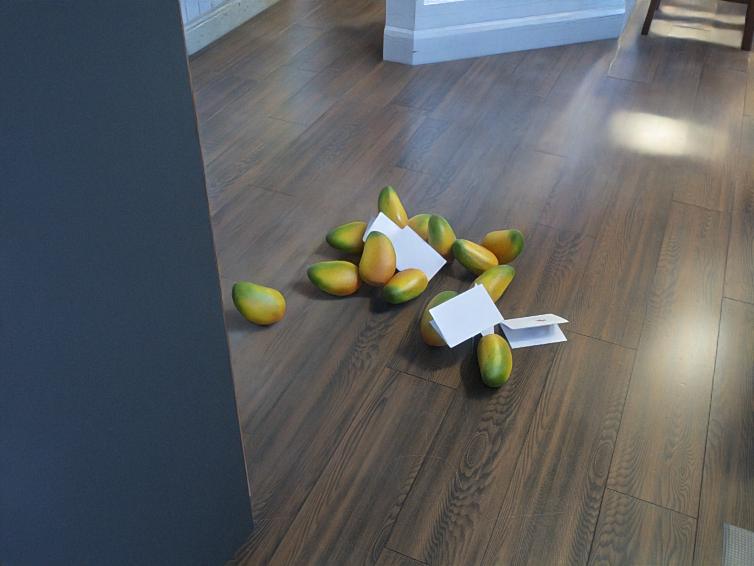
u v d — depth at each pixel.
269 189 2.448
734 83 3.167
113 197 0.809
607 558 1.441
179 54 0.822
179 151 0.875
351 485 1.560
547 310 2.004
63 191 0.747
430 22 3.176
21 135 0.683
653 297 2.055
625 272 2.139
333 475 1.578
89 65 0.722
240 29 3.541
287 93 3.011
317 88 3.052
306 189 2.452
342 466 1.597
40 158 0.709
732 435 1.682
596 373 1.825
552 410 1.730
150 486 1.059
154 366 0.973
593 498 1.546
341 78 3.132
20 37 0.649
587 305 2.023
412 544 1.456
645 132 2.807
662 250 2.226
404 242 2.055
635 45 3.478
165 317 0.959
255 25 3.585
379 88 3.063
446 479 1.576
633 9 3.859
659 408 1.741
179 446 1.090
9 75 0.652
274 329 1.926
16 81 0.660
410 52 3.217
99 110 0.752
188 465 1.129
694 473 1.599
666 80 3.178
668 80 3.178
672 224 2.334
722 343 1.917
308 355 1.855
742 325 1.972
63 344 0.818
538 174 2.554
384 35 3.220
